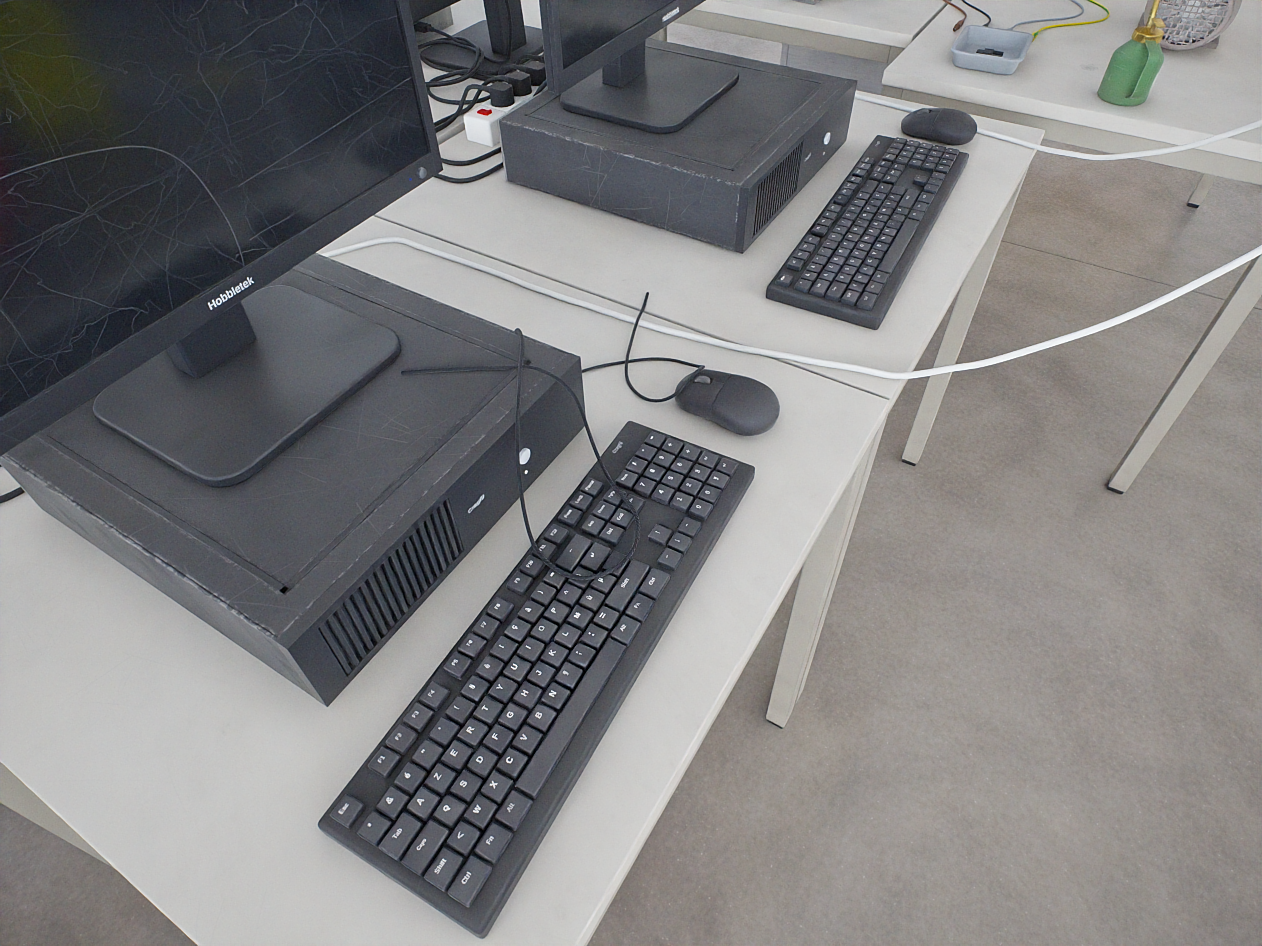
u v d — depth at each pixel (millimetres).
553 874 521
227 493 627
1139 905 1163
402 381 713
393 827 520
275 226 645
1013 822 1246
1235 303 1329
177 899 516
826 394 827
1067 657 1435
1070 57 1401
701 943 1143
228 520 608
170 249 577
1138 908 1161
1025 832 1235
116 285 553
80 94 490
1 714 606
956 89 1342
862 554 1599
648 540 681
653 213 1031
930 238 1021
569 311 934
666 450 745
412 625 651
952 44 1454
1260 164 1189
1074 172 2618
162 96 531
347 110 662
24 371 523
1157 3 1200
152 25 510
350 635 589
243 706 606
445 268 1000
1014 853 1215
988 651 1447
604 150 1007
